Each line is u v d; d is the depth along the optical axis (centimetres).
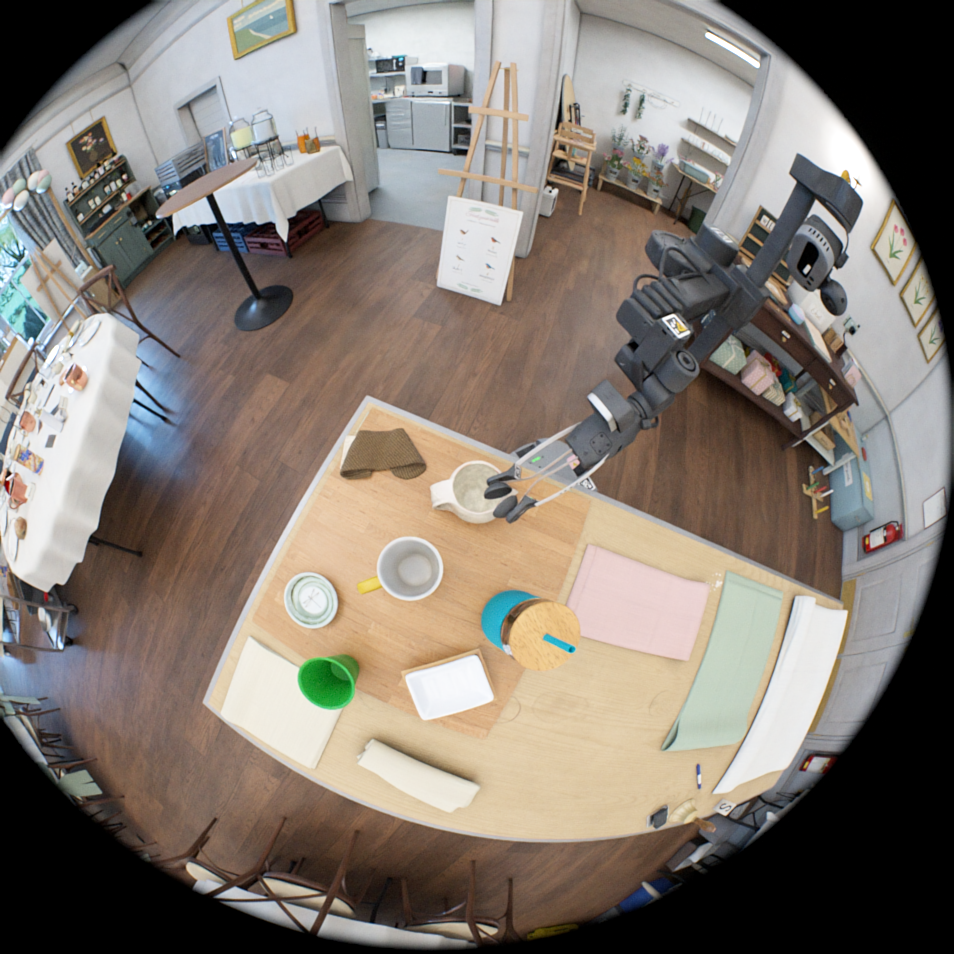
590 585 47.4
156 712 74.9
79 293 93.4
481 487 54.6
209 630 103.1
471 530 52.5
